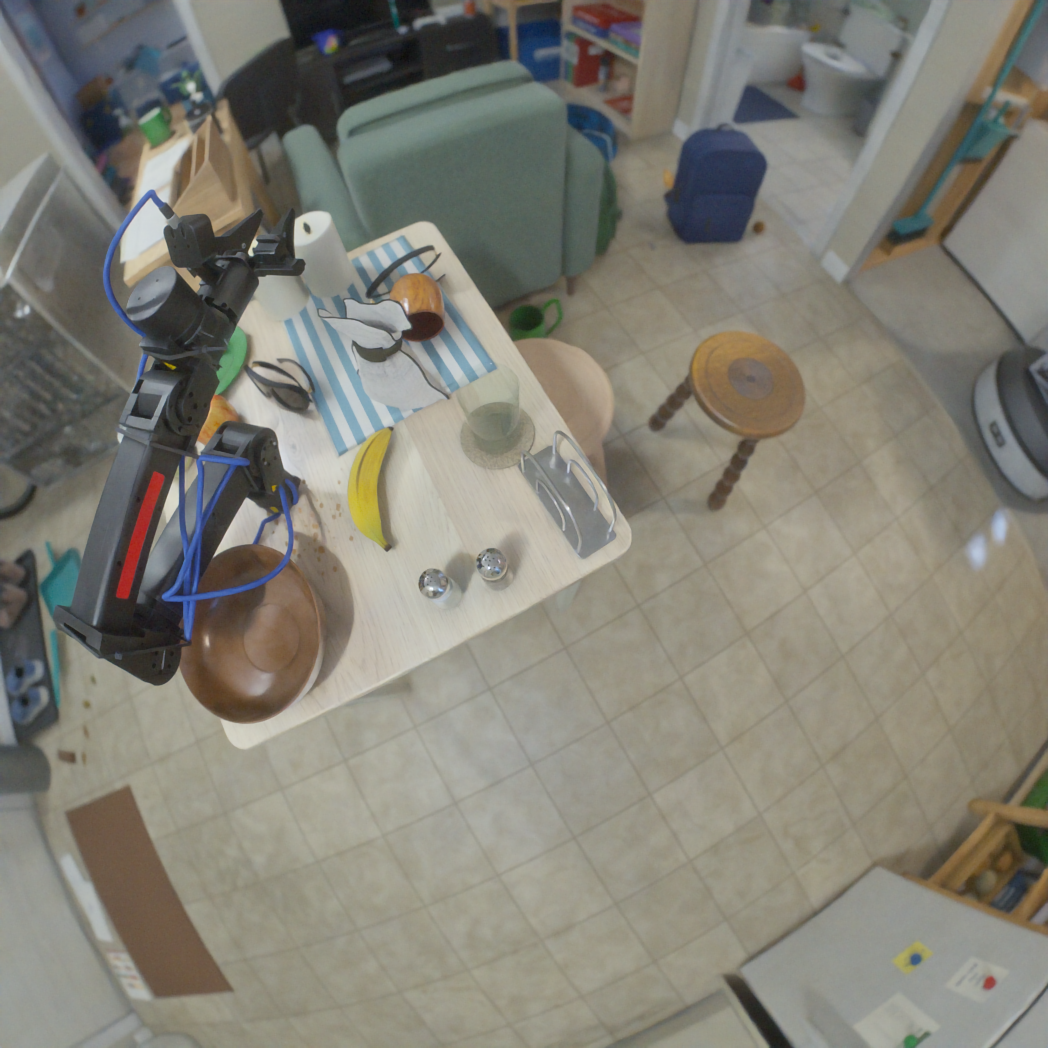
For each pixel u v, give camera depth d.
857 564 1.353
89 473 1.428
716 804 1.137
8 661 1.158
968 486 1.447
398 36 1.638
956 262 1.864
